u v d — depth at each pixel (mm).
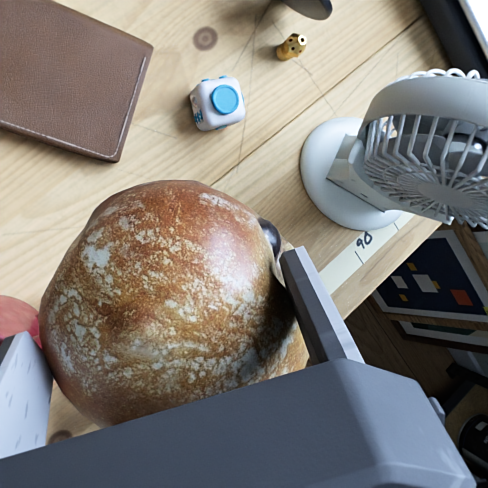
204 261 132
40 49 300
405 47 423
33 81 301
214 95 324
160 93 349
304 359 164
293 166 394
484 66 413
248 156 380
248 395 86
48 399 150
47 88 304
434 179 290
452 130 252
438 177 284
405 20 420
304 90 391
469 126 293
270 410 82
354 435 75
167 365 131
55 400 343
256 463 75
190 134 360
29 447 131
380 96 292
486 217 312
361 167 347
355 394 81
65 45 305
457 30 403
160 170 355
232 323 134
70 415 348
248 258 139
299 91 389
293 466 73
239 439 79
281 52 370
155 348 129
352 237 422
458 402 1360
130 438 85
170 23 346
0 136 313
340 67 401
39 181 325
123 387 133
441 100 251
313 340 110
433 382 1471
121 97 322
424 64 432
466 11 385
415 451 75
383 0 410
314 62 392
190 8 350
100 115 318
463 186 281
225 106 328
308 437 76
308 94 393
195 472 76
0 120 296
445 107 249
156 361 130
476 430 1328
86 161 335
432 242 1005
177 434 83
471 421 1362
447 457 79
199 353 131
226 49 363
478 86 244
